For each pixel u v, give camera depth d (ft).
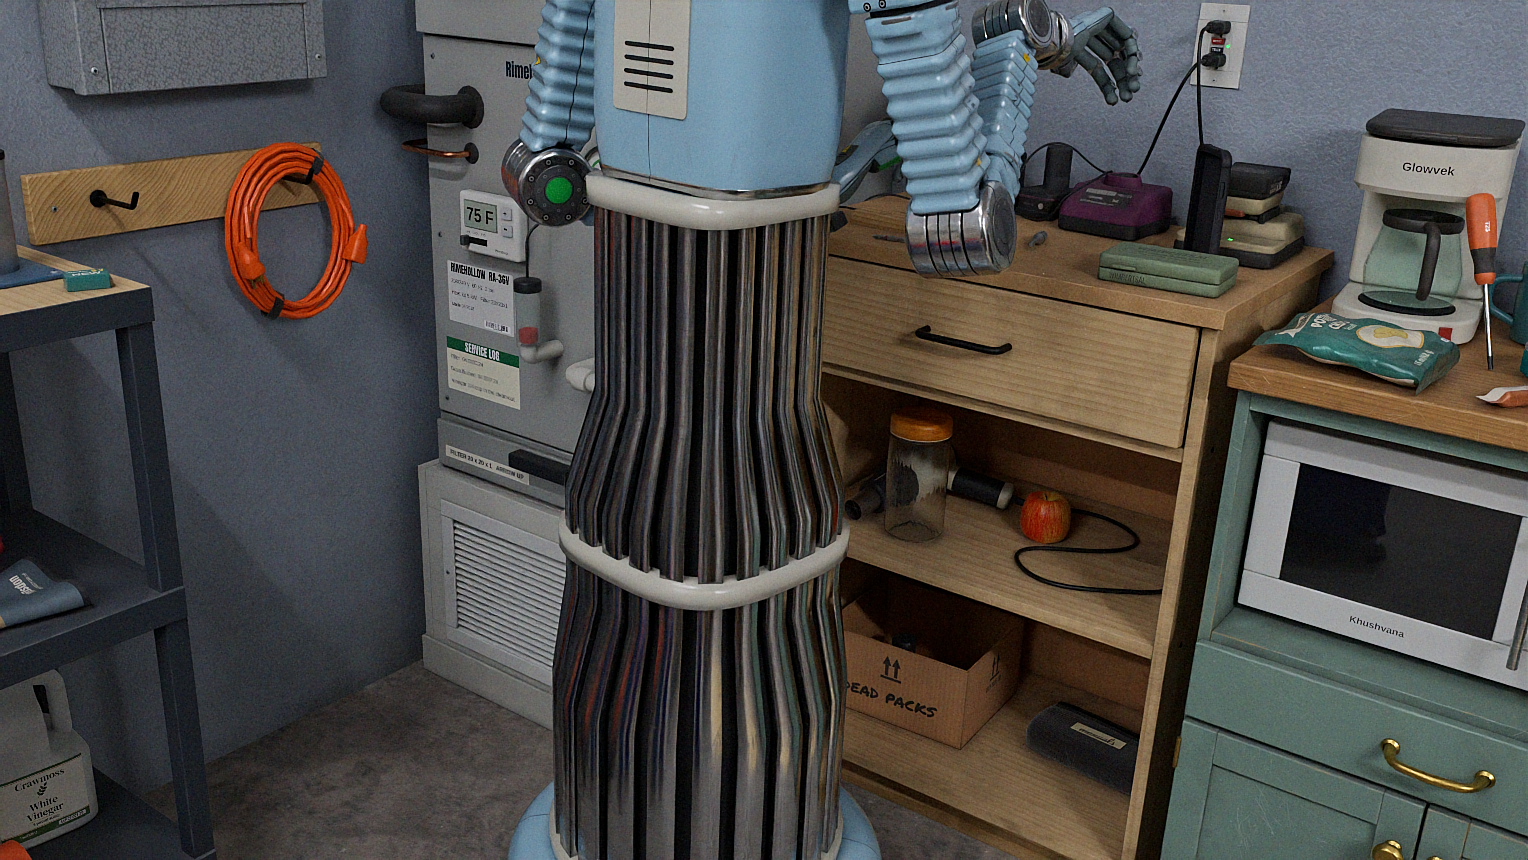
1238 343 5.614
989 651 7.176
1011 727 7.350
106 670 6.705
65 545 5.763
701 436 4.717
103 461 6.435
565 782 5.258
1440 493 5.160
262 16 6.197
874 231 6.392
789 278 4.659
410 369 7.803
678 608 4.758
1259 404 5.261
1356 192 6.307
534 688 7.714
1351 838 5.447
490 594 7.786
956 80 4.214
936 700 7.122
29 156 5.838
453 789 7.179
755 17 4.182
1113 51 5.601
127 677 6.807
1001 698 7.492
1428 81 6.015
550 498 7.337
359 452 7.648
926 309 6.058
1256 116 6.485
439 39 6.982
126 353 5.077
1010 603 6.264
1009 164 4.650
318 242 7.106
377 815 6.951
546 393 7.182
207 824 5.838
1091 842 6.444
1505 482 5.015
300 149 6.641
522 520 7.430
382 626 8.094
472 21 6.754
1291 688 5.416
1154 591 6.338
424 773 7.303
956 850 6.852
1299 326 5.271
